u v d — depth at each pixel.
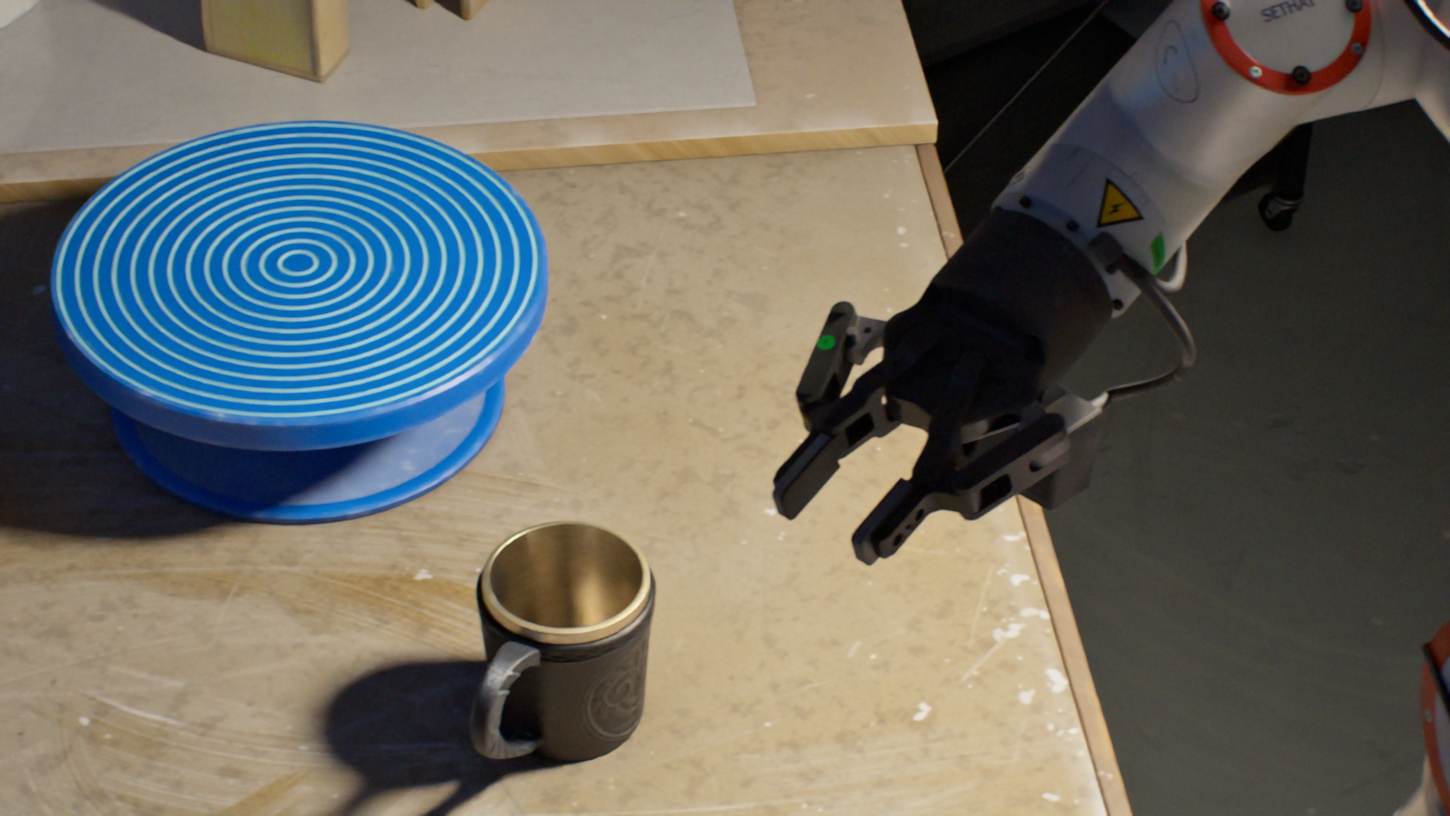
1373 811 3.322
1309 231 3.983
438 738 2.087
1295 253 3.953
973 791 2.063
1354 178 4.059
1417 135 4.123
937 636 2.158
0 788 2.051
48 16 2.595
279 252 2.258
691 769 2.072
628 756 2.079
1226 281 3.913
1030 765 2.079
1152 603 3.527
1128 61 1.718
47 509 2.229
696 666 2.135
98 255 2.253
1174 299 3.888
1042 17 3.547
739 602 2.177
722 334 2.370
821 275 2.419
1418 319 3.870
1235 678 3.451
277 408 2.145
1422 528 3.617
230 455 2.259
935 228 2.460
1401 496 3.653
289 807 2.044
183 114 2.508
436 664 2.133
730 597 2.181
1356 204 4.022
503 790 2.056
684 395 2.322
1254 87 1.620
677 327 2.375
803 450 1.685
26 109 2.509
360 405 2.148
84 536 2.211
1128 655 3.472
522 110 2.519
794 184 2.495
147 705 2.103
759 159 2.516
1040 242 1.692
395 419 2.154
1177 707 3.420
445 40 2.581
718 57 2.571
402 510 2.234
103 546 2.205
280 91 2.530
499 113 2.515
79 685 2.114
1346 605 3.530
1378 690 3.442
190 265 2.248
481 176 2.322
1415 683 3.450
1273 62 1.619
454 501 2.241
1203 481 3.665
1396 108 4.162
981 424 1.680
